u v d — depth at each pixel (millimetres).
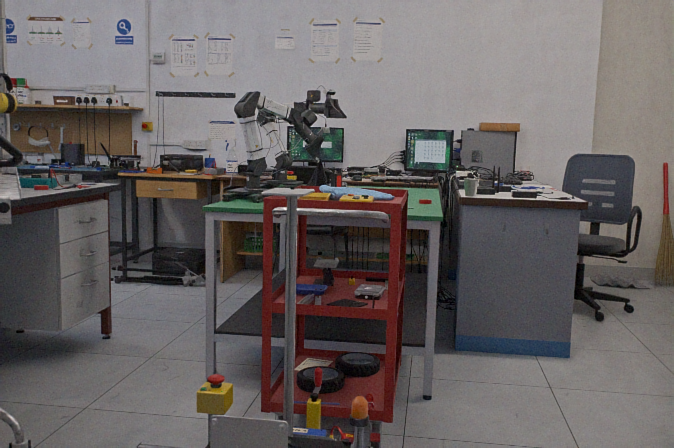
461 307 3327
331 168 4774
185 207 5311
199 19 5097
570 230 3205
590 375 3050
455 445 2315
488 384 2902
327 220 2663
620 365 3199
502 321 3308
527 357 3279
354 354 2596
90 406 2557
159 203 5337
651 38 5000
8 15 5303
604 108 5111
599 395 2811
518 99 4854
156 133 5263
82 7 5211
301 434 1779
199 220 5309
